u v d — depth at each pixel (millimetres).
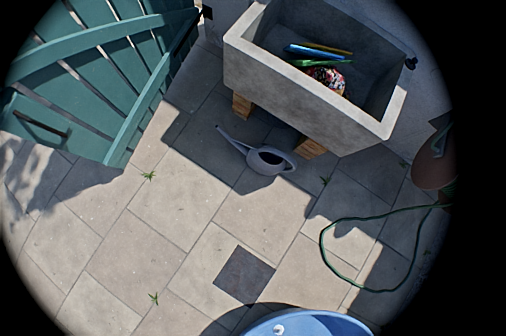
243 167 1208
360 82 853
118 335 1024
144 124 1140
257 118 1265
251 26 680
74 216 1151
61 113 1274
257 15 667
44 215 1149
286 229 1143
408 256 1104
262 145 1043
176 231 1140
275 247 1125
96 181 1191
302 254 1117
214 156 1220
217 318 1053
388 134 589
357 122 599
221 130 1000
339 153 821
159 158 1217
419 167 816
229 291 1078
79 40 520
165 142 1235
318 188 1185
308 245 1126
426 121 874
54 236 1127
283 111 808
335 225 1145
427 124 883
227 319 1052
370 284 1079
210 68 1328
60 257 1104
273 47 881
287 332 1016
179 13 928
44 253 1106
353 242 1126
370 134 605
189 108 1275
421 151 854
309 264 1106
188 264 1107
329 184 1189
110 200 1170
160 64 1004
